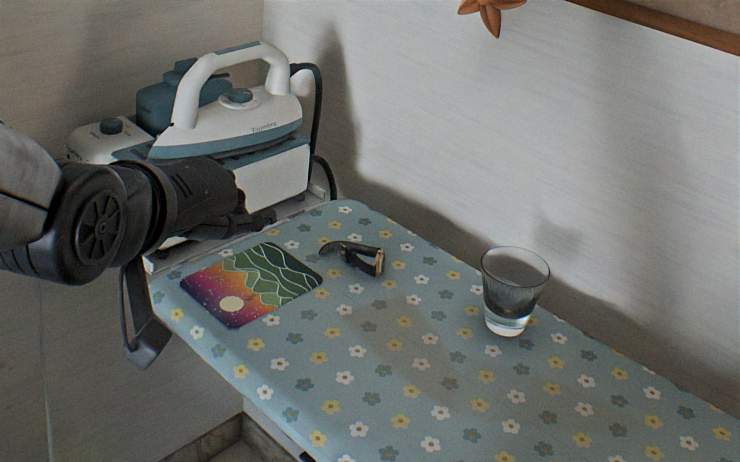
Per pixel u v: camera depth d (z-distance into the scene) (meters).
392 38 1.357
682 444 0.880
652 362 1.109
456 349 1.001
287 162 1.264
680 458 0.860
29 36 1.237
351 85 1.443
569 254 1.178
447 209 1.330
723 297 1.024
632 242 1.104
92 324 1.475
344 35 1.436
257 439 1.832
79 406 1.502
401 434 0.861
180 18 1.441
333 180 1.418
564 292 1.194
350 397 0.906
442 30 1.281
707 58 0.995
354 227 1.245
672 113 1.037
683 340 1.071
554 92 1.156
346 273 1.130
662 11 1.017
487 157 1.257
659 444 0.878
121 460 1.621
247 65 1.591
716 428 0.907
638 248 1.099
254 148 1.228
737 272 1.007
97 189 0.442
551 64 1.152
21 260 0.422
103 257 0.447
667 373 1.095
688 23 0.990
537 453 0.852
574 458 0.850
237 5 1.531
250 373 0.928
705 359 1.053
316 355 0.966
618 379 0.974
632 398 0.945
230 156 1.207
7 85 1.231
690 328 1.062
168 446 1.715
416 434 0.863
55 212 0.416
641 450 0.867
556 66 1.147
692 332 1.061
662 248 1.074
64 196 0.420
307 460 0.884
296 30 1.524
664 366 1.097
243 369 0.933
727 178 0.999
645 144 1.070
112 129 1.249
